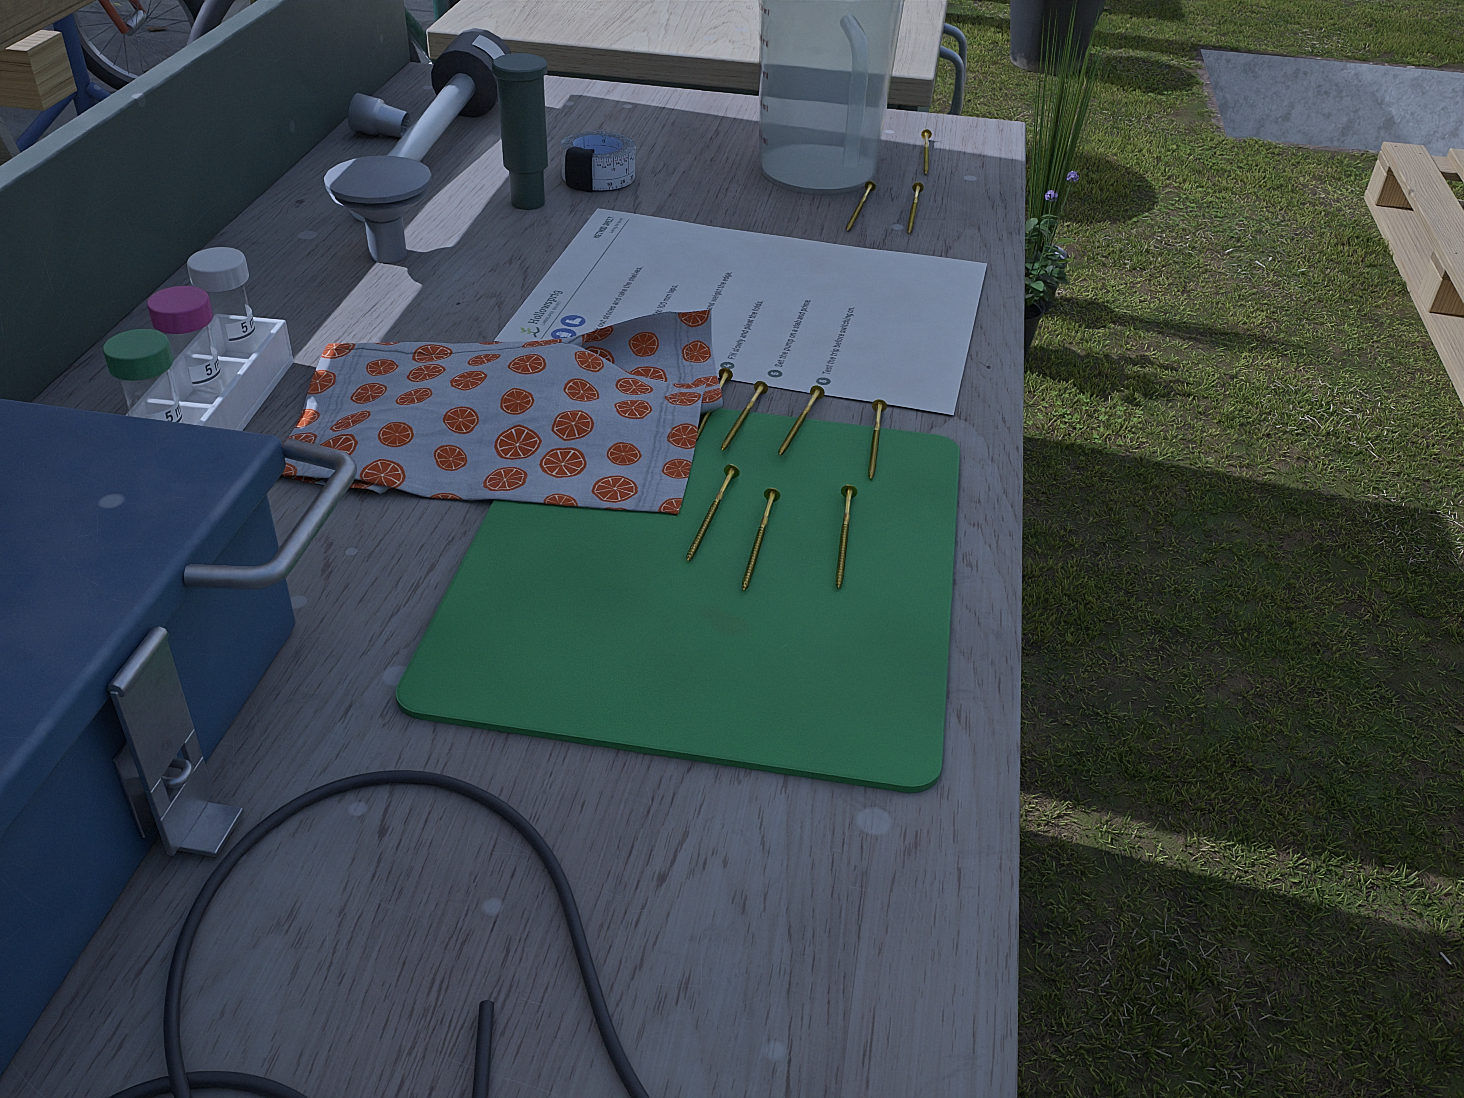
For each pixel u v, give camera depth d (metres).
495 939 0.509
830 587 0.673
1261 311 2.807
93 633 0.477
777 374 0.840
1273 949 1.562
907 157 1.125
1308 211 3.217
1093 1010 1.490
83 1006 0.481
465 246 0.967
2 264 0.746
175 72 0.888
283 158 1.048
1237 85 4.176
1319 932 1.583
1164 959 1.529
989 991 0.498
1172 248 3.032
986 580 0.688
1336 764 1.796
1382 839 1.694
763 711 0.603
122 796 0.508
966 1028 0.486
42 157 0.771
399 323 0.876
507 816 0.550
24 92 1.548
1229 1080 1.429
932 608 0.663
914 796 0.572
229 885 0.524
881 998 0.495
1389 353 2.685
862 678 0.622
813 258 0.968
